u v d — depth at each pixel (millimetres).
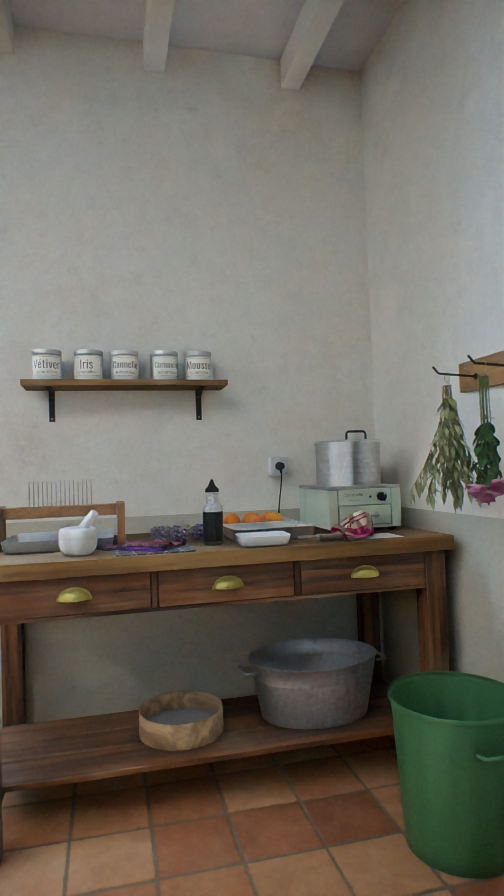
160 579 1815
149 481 2448
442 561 2040
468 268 1976
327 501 2183
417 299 2304
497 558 1865
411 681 1905
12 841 1803
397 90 2415
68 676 2340
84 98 2452
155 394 2469
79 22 2399
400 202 2415
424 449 2281
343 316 2685
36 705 2307
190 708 2236
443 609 2033
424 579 2025
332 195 2698
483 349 1909
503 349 1812
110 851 1742
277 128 2649
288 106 2666
